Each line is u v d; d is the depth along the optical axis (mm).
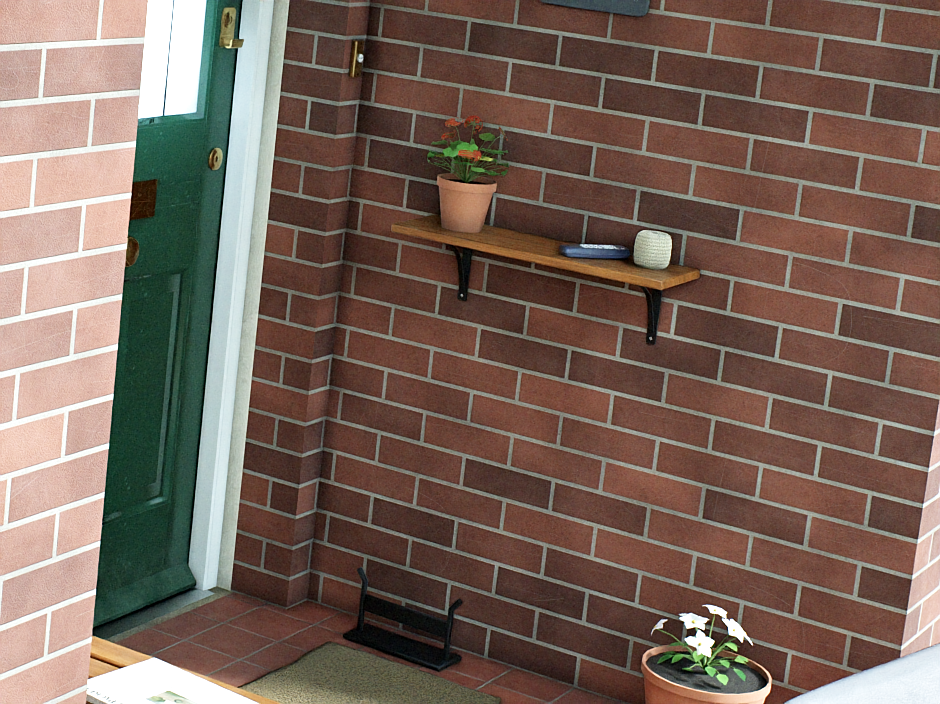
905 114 4379
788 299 4545
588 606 4857
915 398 4417
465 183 4757
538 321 4865
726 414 4641
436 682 4815
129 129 3157
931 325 4386
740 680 4467
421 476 5064
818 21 4460
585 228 4783
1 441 3035
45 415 3109
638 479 4765
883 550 4480
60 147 3031
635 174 4708
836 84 4450
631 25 4684
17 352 3031
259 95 5082
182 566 5245
